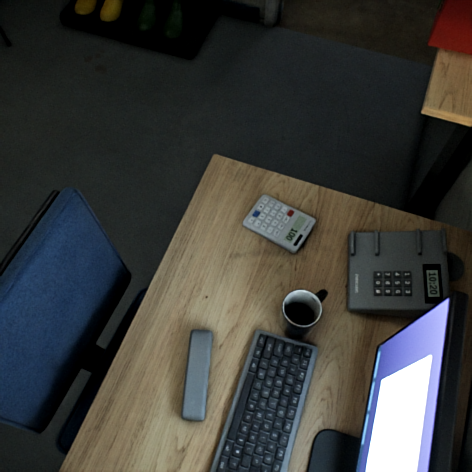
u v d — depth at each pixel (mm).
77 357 1163
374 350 1053
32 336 970
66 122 2263
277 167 2150
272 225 1172
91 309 1140
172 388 1016
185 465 950
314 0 2653
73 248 990
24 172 2136
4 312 865
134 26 2503
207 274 1133
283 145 2205
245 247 1164
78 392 1715
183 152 2186
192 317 1086
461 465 975
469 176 1637
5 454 1624
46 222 914
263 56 2457
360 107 2307
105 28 2476
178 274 1132
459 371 615
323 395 1010
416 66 2427
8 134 2231
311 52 2470
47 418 1125
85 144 2206
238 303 1101
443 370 618
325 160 2168
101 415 992
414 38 2521
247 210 1210
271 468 931
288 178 1254
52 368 1067
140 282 1903
